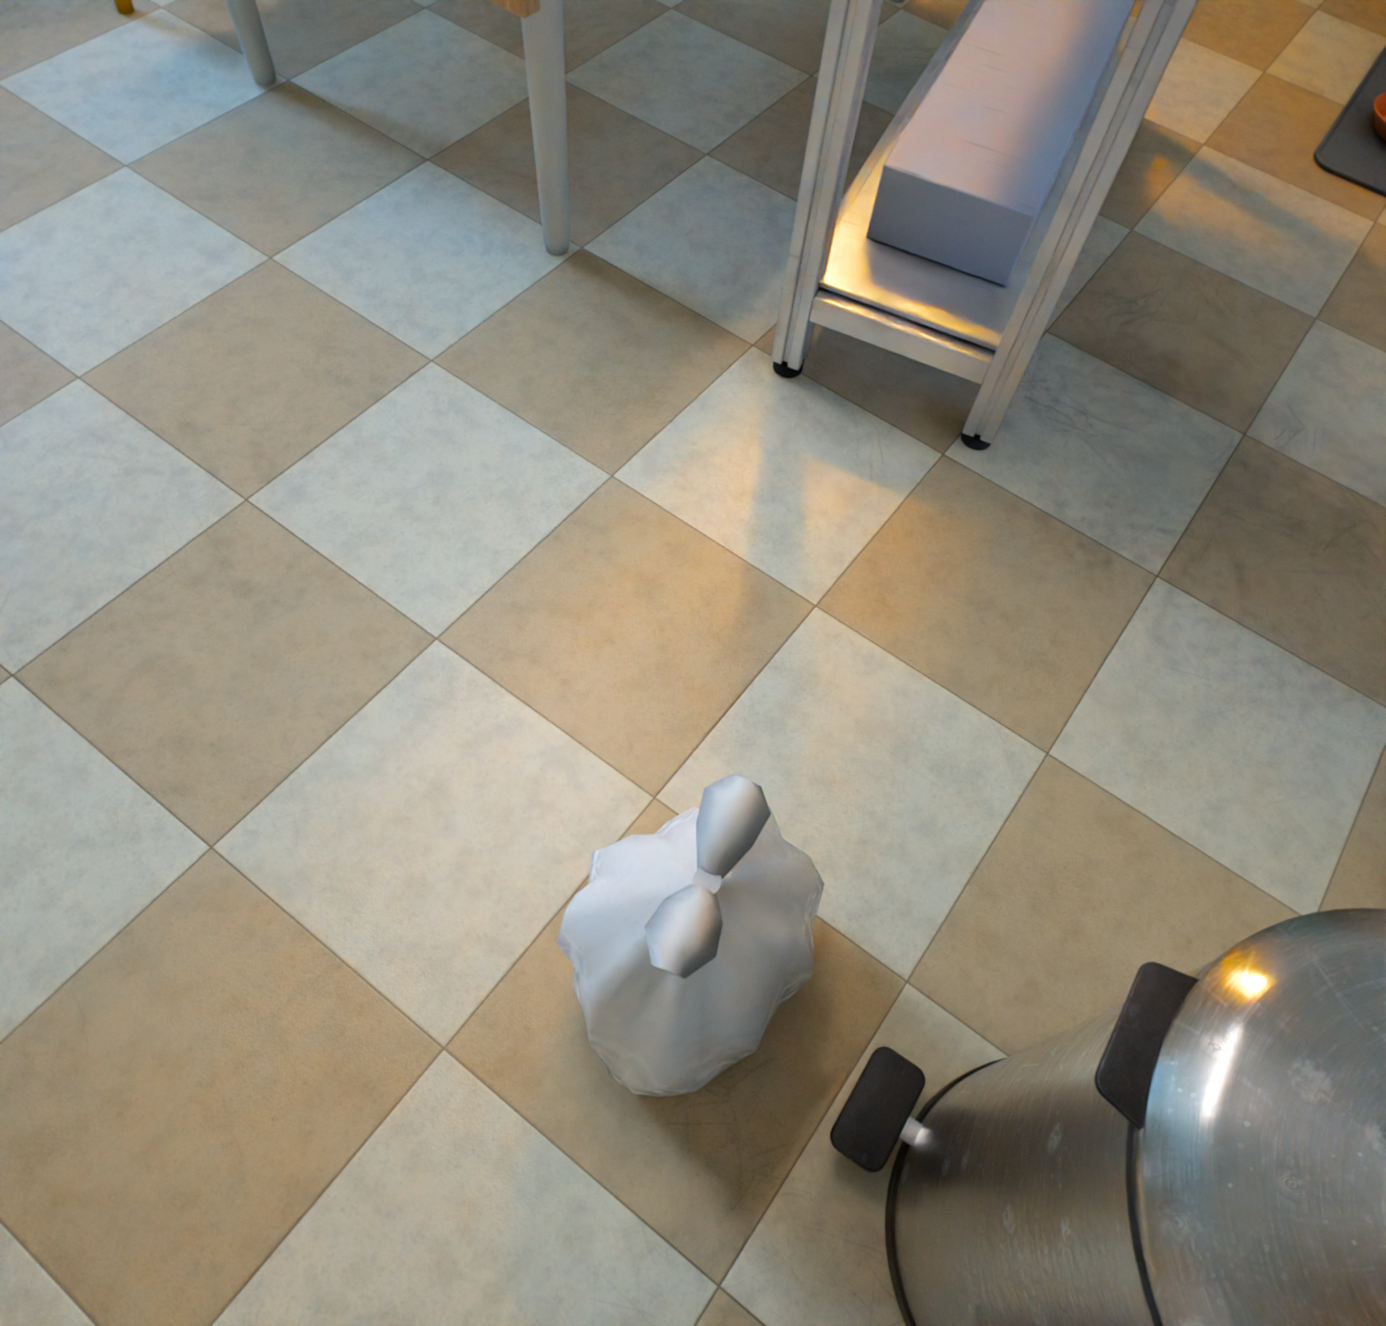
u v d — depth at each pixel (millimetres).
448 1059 877
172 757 998
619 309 1376
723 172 1550
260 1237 800
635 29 1735
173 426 1211
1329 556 1250
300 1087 857
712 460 1251
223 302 1324
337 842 967
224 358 1273
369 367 1285
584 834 991
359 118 1547
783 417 1297
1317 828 1057
